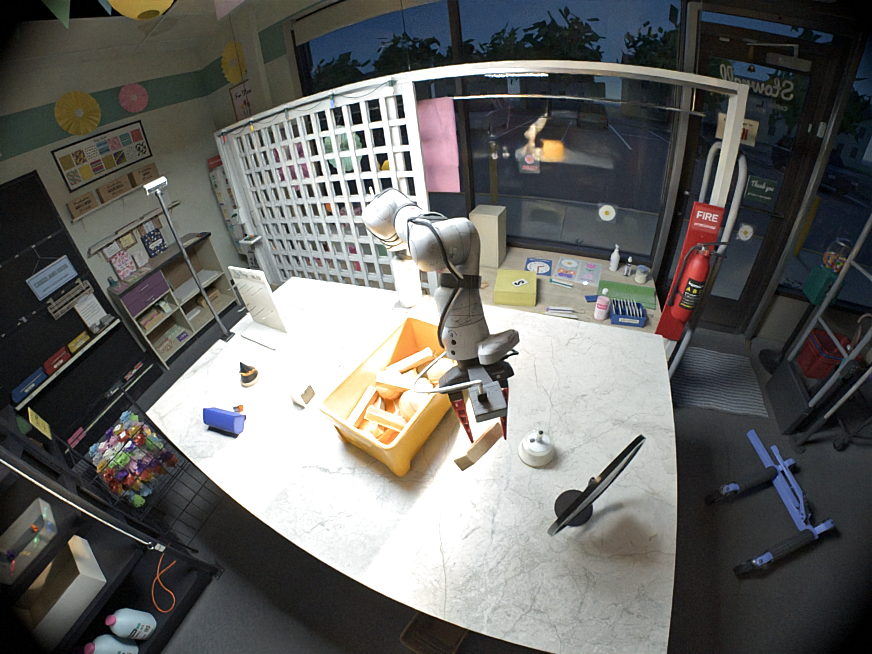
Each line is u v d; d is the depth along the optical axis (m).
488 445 0.523
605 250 2.298
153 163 2.119
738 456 1.314
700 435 1.490
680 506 1.211
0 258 1.126
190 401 0.988
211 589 1.046
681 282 1.137
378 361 0.937
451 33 1.659
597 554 0.537
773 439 1.312
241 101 2.421
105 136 1.697
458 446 0.809
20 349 1.323
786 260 1.502
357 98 1.271
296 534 0.630
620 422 0.793
